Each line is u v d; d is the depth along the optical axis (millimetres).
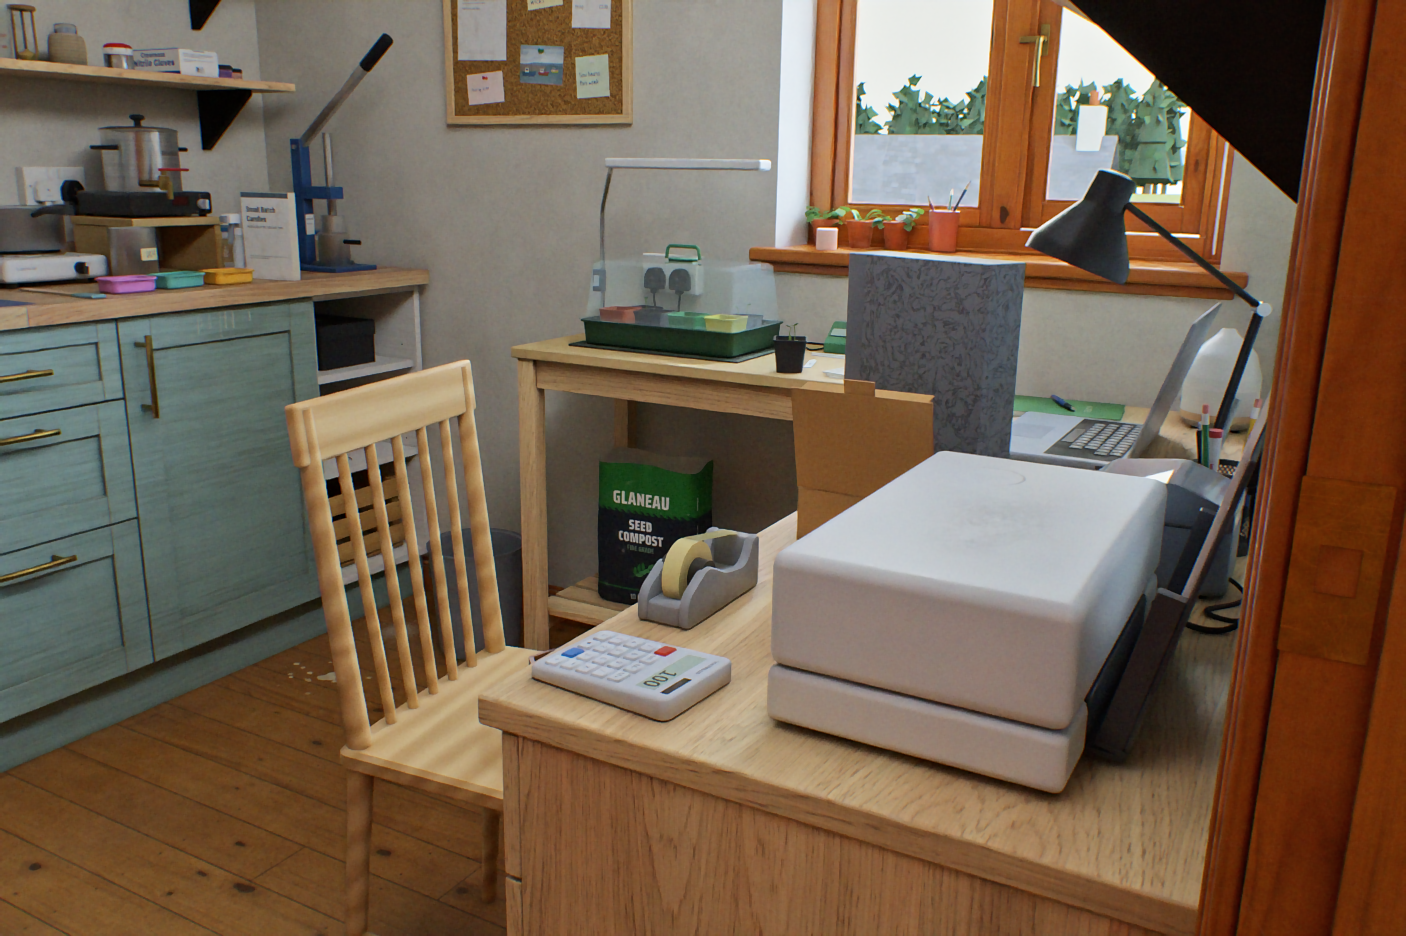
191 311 2419
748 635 1080
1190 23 780
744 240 2558
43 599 2230
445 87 2872
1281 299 2063
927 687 825
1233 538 1175
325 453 1390
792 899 842
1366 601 492
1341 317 475
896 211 2566
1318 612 502
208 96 2992
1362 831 503
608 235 2729
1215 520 796
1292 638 510
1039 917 747
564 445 2926
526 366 2387
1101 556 869
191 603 2527
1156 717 930
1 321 2061
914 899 791
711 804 860
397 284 2902
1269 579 516
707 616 1119
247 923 1815
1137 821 780
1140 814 788
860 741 864
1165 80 795
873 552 868
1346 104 464
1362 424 479
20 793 2175
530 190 2811
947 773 838
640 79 2600
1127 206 1460
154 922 1814
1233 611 1160
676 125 2580
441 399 1613
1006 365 1398
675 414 2743
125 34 2820
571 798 929
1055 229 1460
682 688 922
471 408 1675
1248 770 538
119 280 2301
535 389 2398
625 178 2673
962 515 966
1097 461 1694
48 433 2140
